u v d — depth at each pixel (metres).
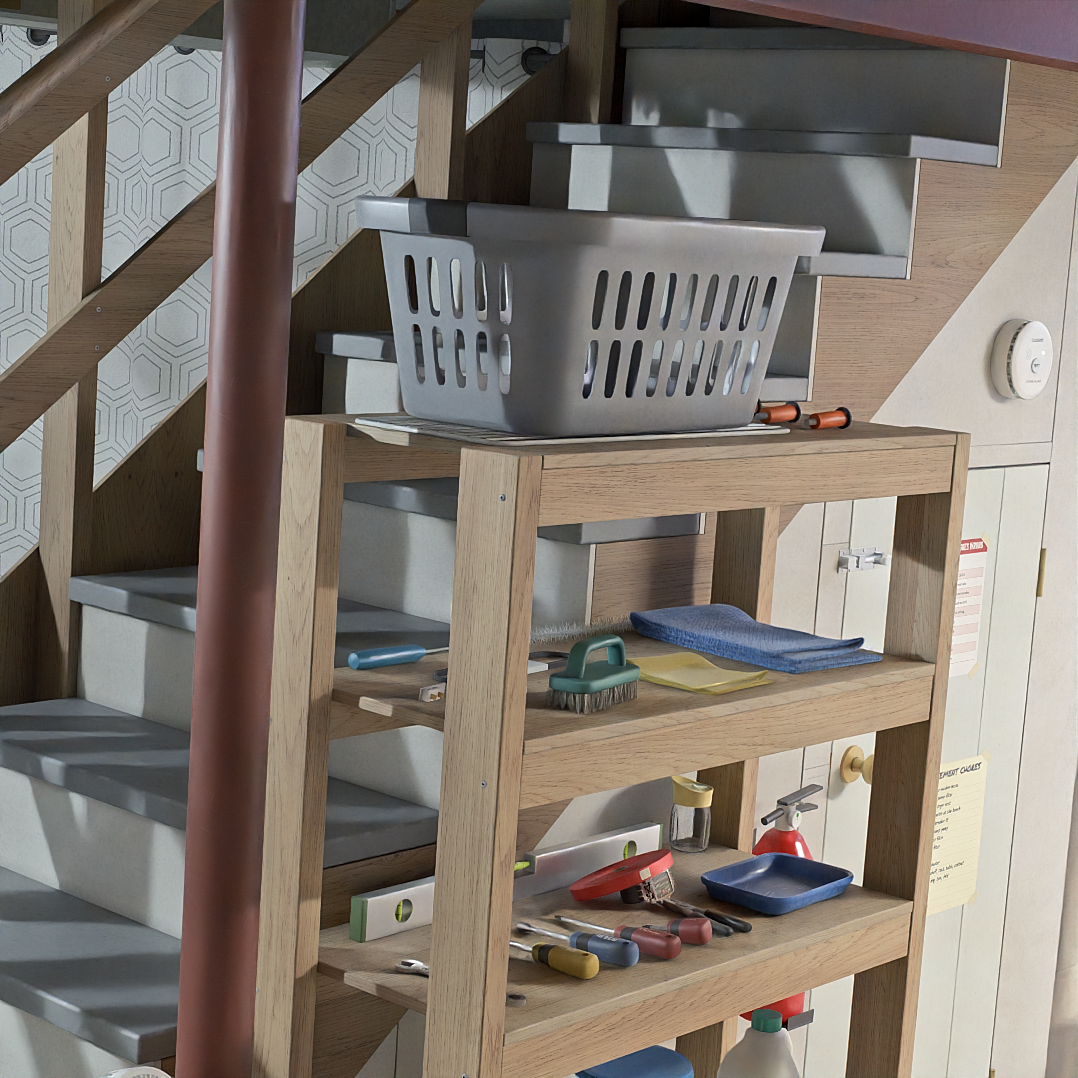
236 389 2.548
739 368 2.833
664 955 2.875
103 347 3.595
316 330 4.068
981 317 3.944
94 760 3.275
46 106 3.452
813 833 3.785
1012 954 4.353
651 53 4.399
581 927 2.993
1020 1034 4.428
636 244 2.569
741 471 2.769
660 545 3.371
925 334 3.817
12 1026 2.980
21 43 6.008
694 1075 3.499
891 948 3.188
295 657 2.729
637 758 2.699
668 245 2.610
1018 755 4.259
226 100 2.518
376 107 5.210
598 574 3.275
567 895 3.129
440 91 4.132
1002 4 3.639
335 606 2.727
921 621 3.175
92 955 3.038
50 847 3.325
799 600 3.661
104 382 5.925
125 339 5.878
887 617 3.212
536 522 2.502
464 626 2.537
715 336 2.774
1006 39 3.663
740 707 2.835
